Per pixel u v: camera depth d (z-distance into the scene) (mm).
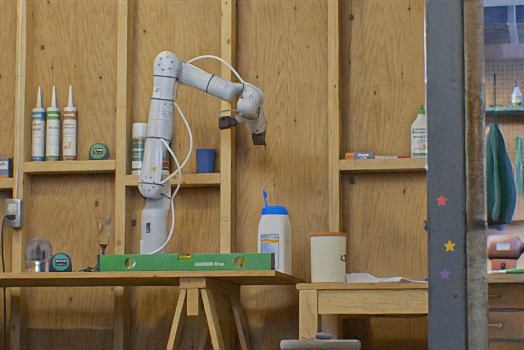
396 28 5744
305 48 5802
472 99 3262
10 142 5987
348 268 5676
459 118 3128
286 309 5703
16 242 5842
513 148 8315
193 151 5841
